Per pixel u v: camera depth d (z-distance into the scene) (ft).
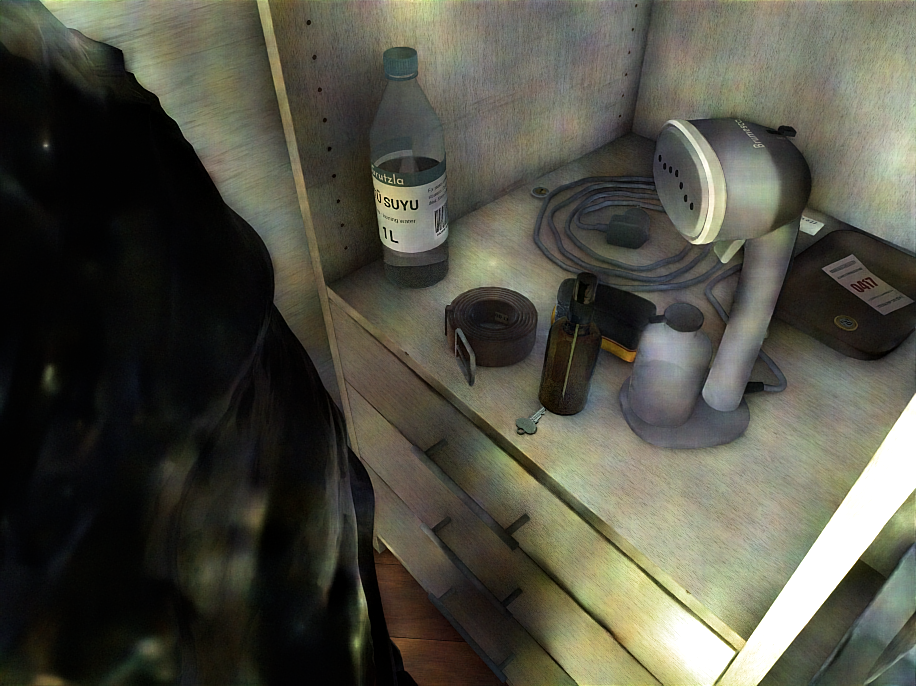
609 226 2.730
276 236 2.467
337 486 0.856
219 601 0.574
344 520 0.873
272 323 0.693
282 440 0.713
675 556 1.779
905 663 3.254
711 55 2.972
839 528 1.211
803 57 2.675
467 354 2.289
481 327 2.269
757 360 2.289
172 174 0.545
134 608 0.426
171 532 0.464
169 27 1.854
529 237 2.846
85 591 0.391
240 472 0.578
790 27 2.659
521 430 2.101
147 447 0.415
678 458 2.007
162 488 0.436
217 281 0.519
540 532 2.196
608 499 1.912
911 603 3.122
